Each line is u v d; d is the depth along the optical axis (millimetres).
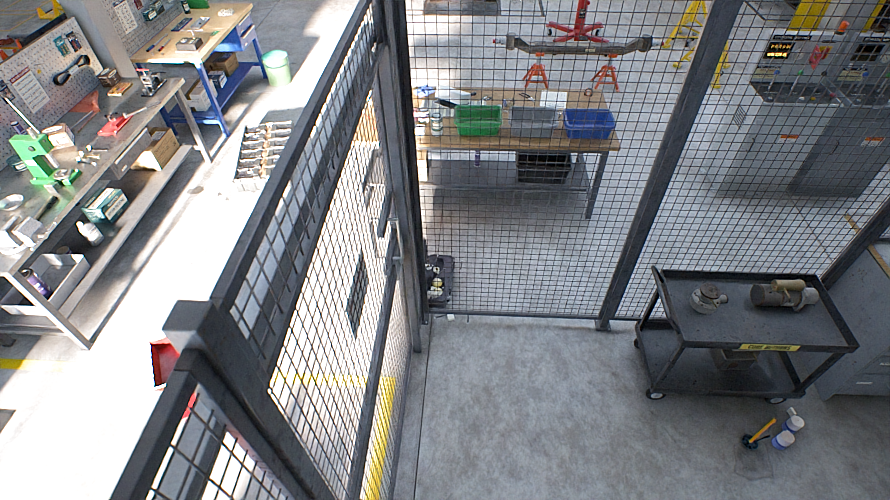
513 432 2955
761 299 2650
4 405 3107
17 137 3065
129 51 4613
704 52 1989
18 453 2890
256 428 784
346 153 1285
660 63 6341
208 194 4576
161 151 4472
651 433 2938
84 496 2719
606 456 2847
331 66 1149
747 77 4031
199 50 4688
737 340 2570
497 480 2762
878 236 2697
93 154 3507
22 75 3514
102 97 4093
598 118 3798
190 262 3969
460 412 3048
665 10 7615
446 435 2947
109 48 4268
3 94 2914
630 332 3446
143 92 4140
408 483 2756
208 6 5481
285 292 938
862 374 2803
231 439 2943
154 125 4919
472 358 3316
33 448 2911
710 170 4631
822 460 2808
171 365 2848
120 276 3872
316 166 1173
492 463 2828
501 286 3754
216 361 634
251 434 766
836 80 3973
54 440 2945
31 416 3054
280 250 978
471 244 4073
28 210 3083
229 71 5744
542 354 3331
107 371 3275
